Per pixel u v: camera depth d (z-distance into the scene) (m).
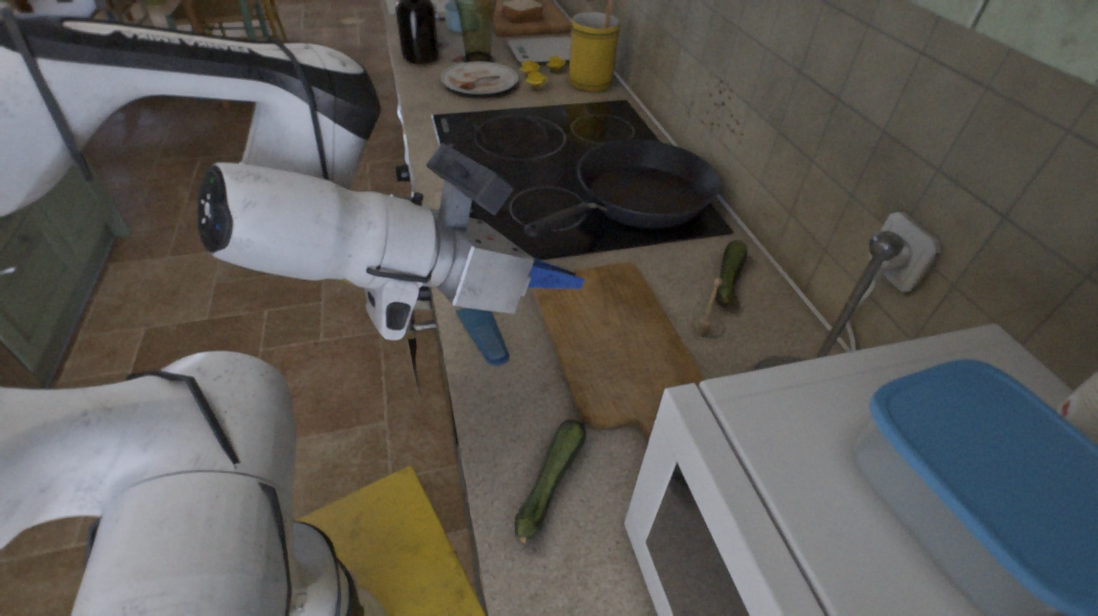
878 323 0.804
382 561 0.687
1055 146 0.552
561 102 1.452
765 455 0.421
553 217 0.953
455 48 1.684
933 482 0.347
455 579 0.676
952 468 0.352
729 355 0.854
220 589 0.309
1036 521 0.330
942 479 0.345
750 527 0.383
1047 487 0.346
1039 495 0.342
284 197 0.434
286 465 0.399
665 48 1.290
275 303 2.172
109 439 0.330
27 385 1.679
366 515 0.727
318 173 0.499
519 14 1.773
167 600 0.295
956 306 0.682
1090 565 0.312
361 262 0.480
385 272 0.487
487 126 1.327
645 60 1.399
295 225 0.437
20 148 0.358
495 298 0.547
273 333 2.062
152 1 4.452
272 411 0.408
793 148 0.921
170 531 0.317
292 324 2.098
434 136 1.297
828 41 0.813
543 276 0.617
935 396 0.393
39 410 0.310
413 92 1.458
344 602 0.510
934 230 0.695
